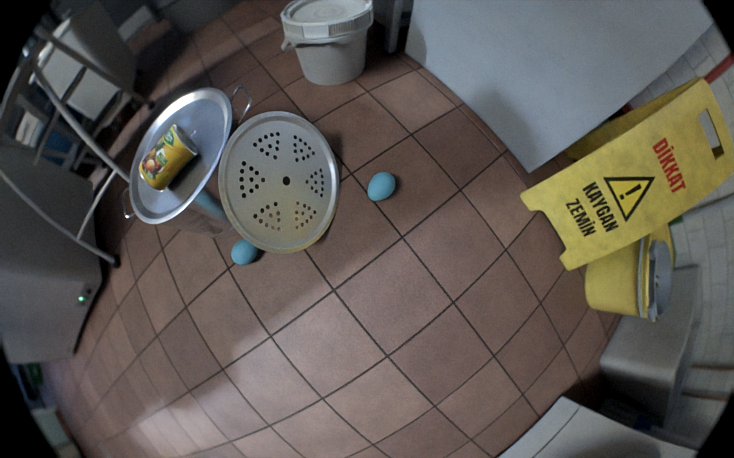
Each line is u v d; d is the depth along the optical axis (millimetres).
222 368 448
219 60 668
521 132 518
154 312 458
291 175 453
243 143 359
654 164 215
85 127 396
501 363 484
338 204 555
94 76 263
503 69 429
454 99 645
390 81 647
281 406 438
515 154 589
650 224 264
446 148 602
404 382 471
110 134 588
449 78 605
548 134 443
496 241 553
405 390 466
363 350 485
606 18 132
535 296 527
